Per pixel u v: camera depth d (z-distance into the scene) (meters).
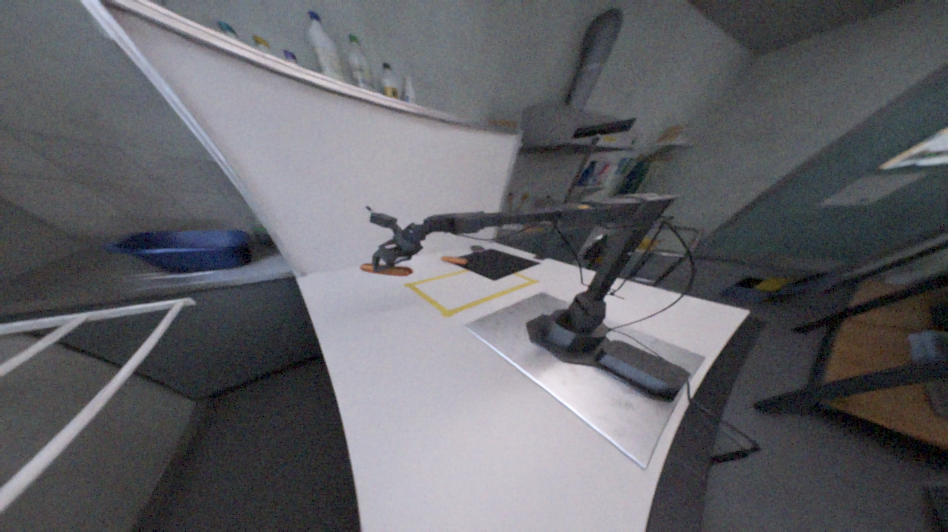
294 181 0.723
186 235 1.022
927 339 1.596
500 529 0.296
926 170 2.678
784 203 3.074
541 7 1.466
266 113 0.632
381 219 0.450
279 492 0.913
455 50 1.319
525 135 1.757
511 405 0.417
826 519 1.006
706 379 0.513
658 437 0.388
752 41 2.701
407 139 0.834
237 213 1.175
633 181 3.409
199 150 1.032
